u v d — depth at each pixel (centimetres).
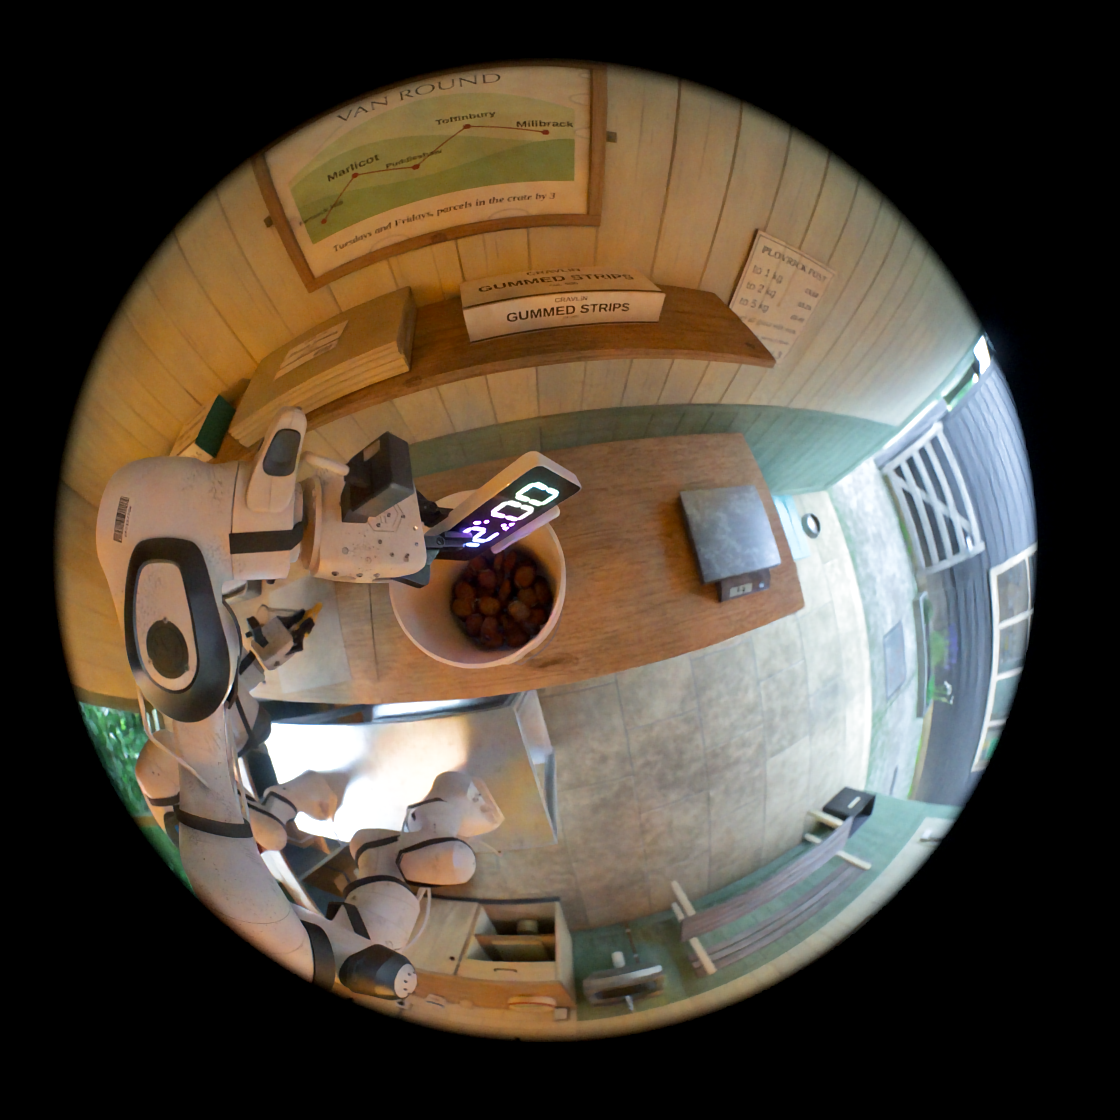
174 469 8.4
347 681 76.5
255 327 28.7
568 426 87.5
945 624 104.7
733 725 141.8
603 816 129.3
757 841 109.6
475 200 23.6
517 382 67.3
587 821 128.6
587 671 77.3
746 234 27.2
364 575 21.9
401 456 18.1
